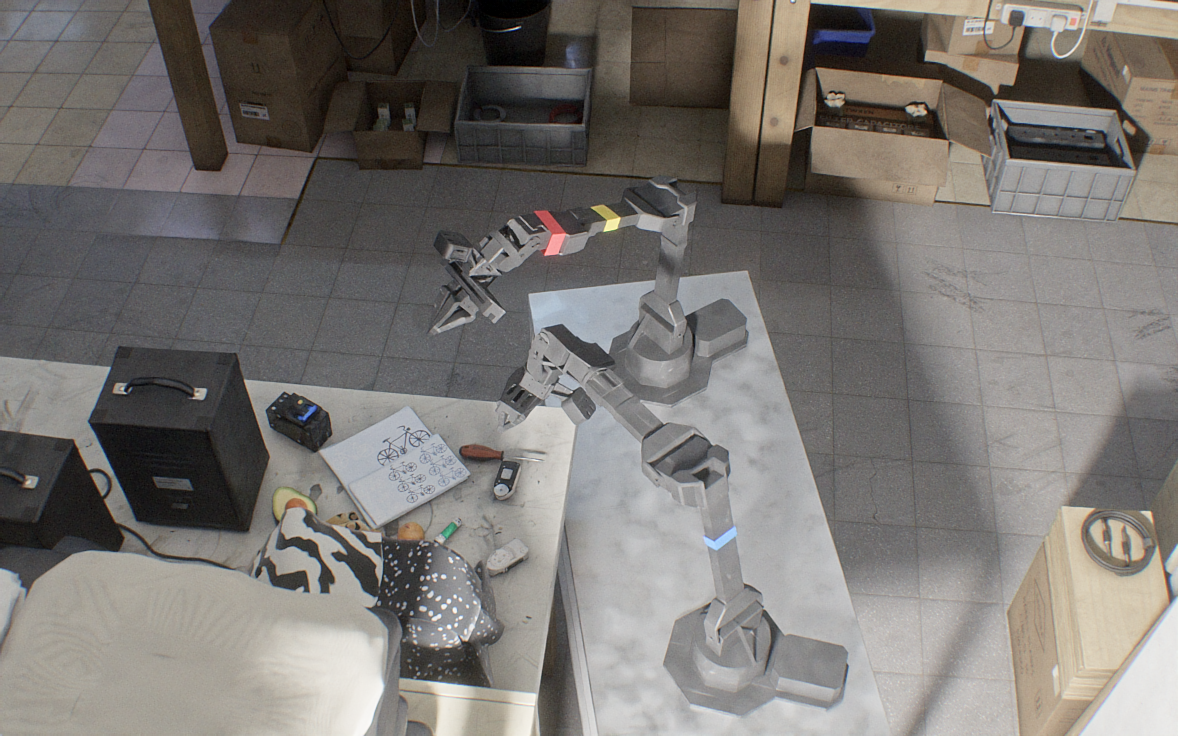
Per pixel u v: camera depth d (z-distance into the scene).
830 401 3.221
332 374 3.299
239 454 1.943
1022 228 3.656
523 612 1.919
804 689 1.961
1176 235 3.637
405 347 3.361
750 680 1.978
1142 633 2.257
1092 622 2.278
